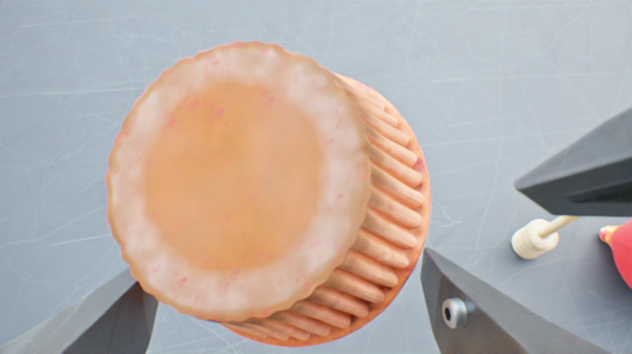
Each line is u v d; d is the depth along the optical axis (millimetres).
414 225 118
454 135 363
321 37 397
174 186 94
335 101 90
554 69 390
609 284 320
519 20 409
